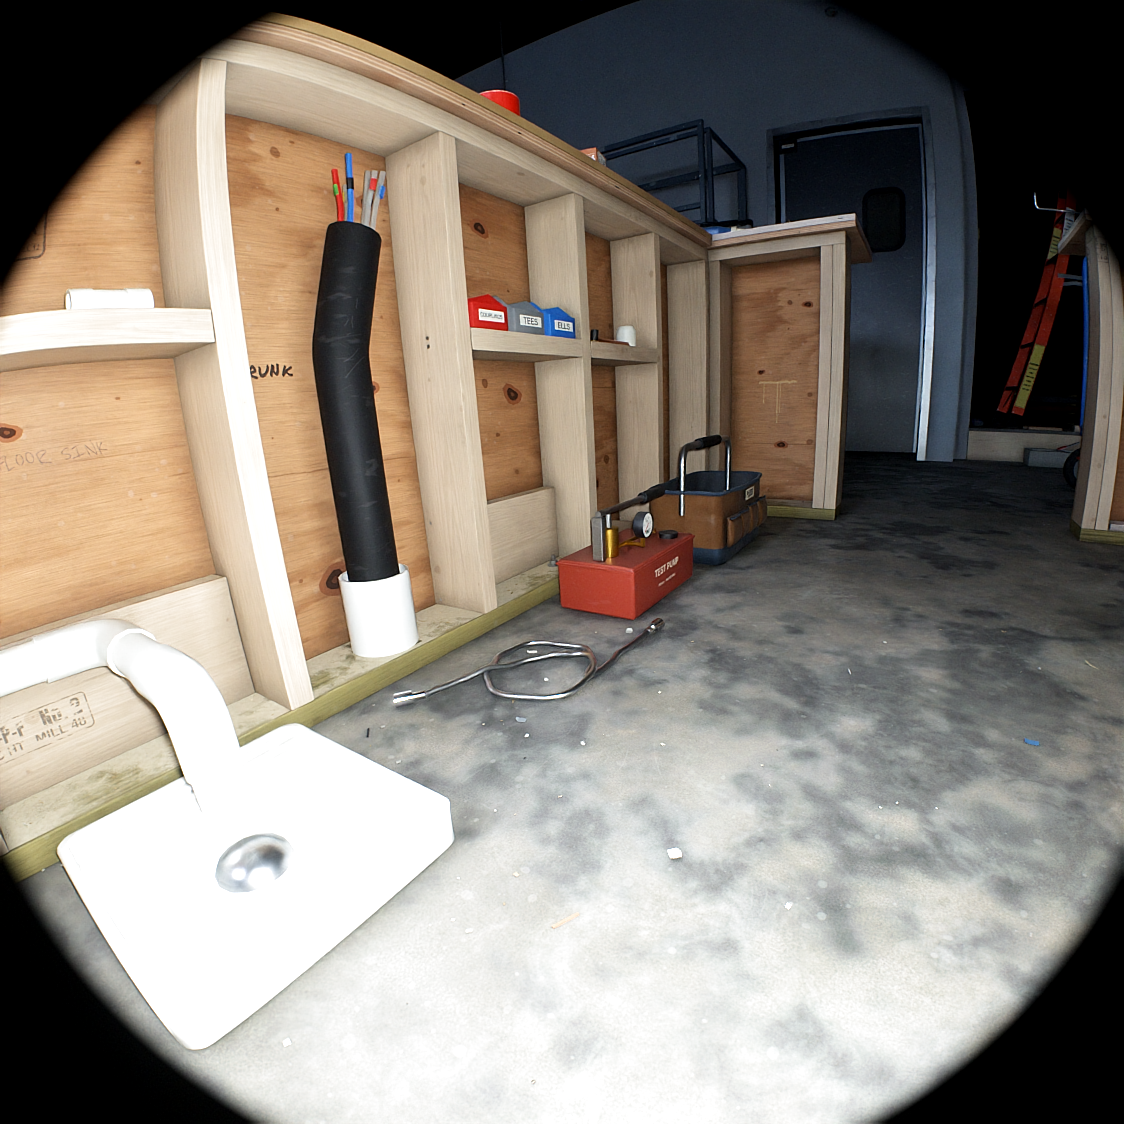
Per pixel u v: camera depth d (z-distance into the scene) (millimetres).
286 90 634
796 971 386
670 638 993
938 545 1466
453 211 868
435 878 501
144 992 325
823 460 1788
